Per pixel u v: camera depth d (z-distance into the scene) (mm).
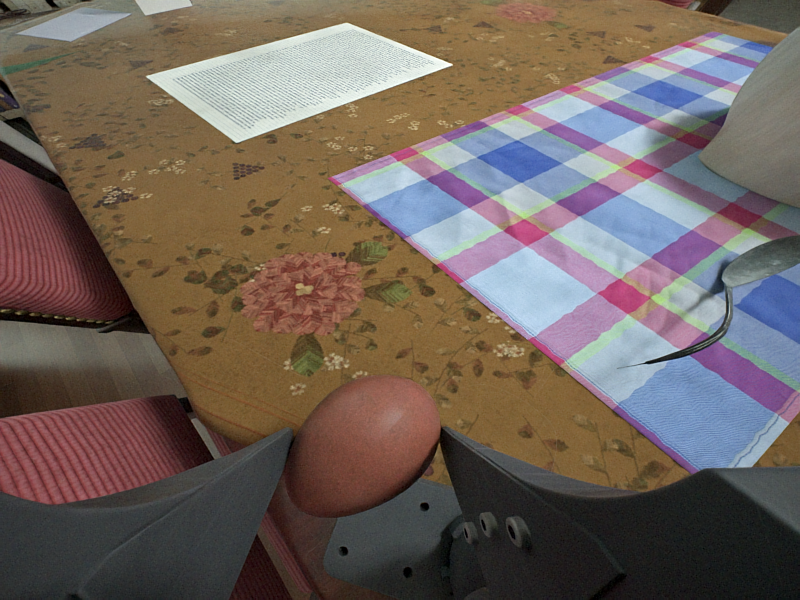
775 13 2495
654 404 211
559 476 67
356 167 341
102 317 413
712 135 375
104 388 921
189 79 444
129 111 400
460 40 517
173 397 371
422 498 175
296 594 687
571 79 448
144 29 536
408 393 119
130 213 303
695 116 397
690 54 490
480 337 237
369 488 97
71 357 971
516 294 256
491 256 277
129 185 325
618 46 507
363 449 99
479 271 268
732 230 294
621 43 513
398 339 236
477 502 85
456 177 333
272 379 219
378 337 236
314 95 422
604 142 367
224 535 70
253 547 286
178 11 580
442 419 206
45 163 1320
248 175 335
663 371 223
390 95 423
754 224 298
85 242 452
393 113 400
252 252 279
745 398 213
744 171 315
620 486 186
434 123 388
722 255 278
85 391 916
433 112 401
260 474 90
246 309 249
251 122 388
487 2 610
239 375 221
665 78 449
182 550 55
